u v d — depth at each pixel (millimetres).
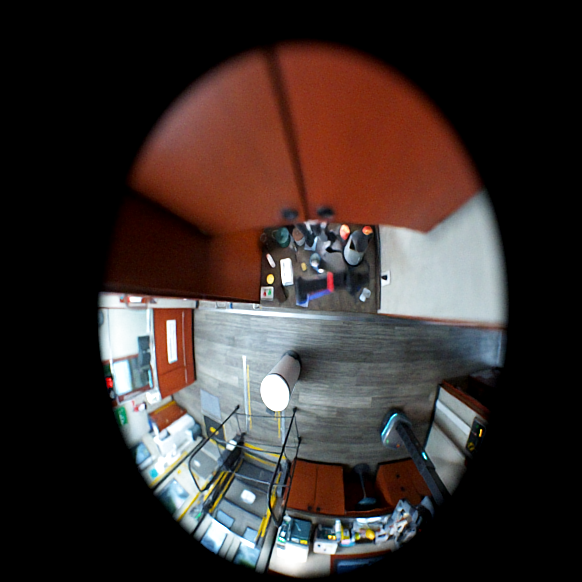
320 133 172
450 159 121
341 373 1872
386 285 807
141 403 1637
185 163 179
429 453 1353
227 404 2225
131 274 211
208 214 370
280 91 119
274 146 197
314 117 147
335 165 232
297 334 1986
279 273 1086
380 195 285
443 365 1554
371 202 317
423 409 1609
